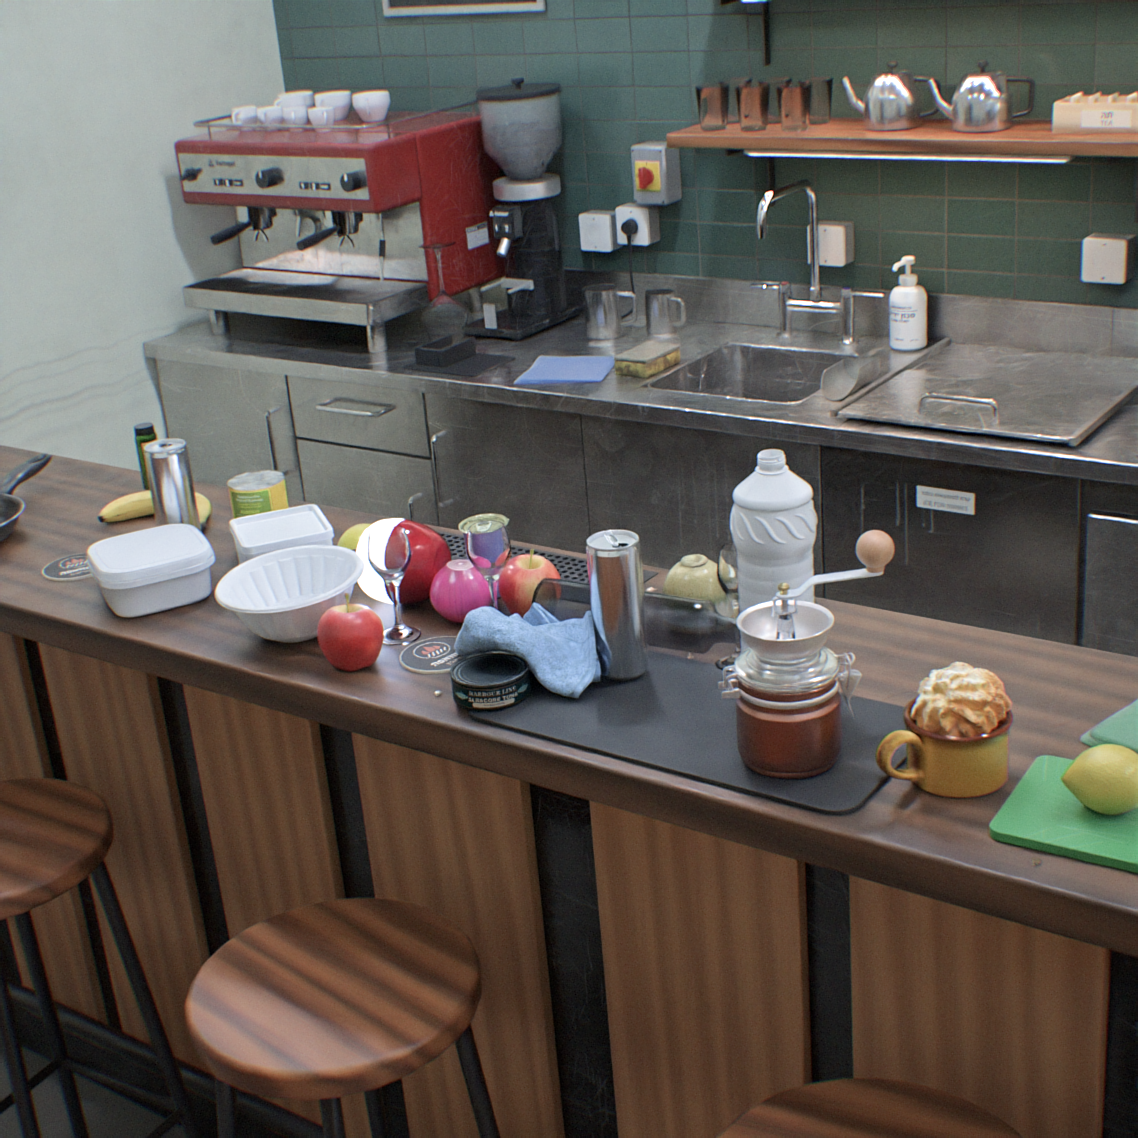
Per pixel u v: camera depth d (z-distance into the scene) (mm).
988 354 3420
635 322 3936
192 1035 1812
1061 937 1629
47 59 3819
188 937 2550
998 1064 1729
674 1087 2030
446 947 1914
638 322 3934
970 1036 1737
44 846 2199
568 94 3914
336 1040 1774
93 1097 2899
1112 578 2886
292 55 4367
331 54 4289
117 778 2509
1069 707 1692
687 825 1619
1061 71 3239
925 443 2992
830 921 1821
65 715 2532
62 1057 2571
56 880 2134
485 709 1776
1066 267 3368
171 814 2459
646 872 1929
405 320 4144
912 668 1801
